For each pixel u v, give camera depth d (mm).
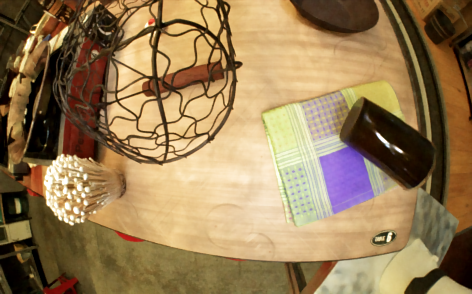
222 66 264
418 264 164
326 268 301
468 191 347
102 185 233
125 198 297
